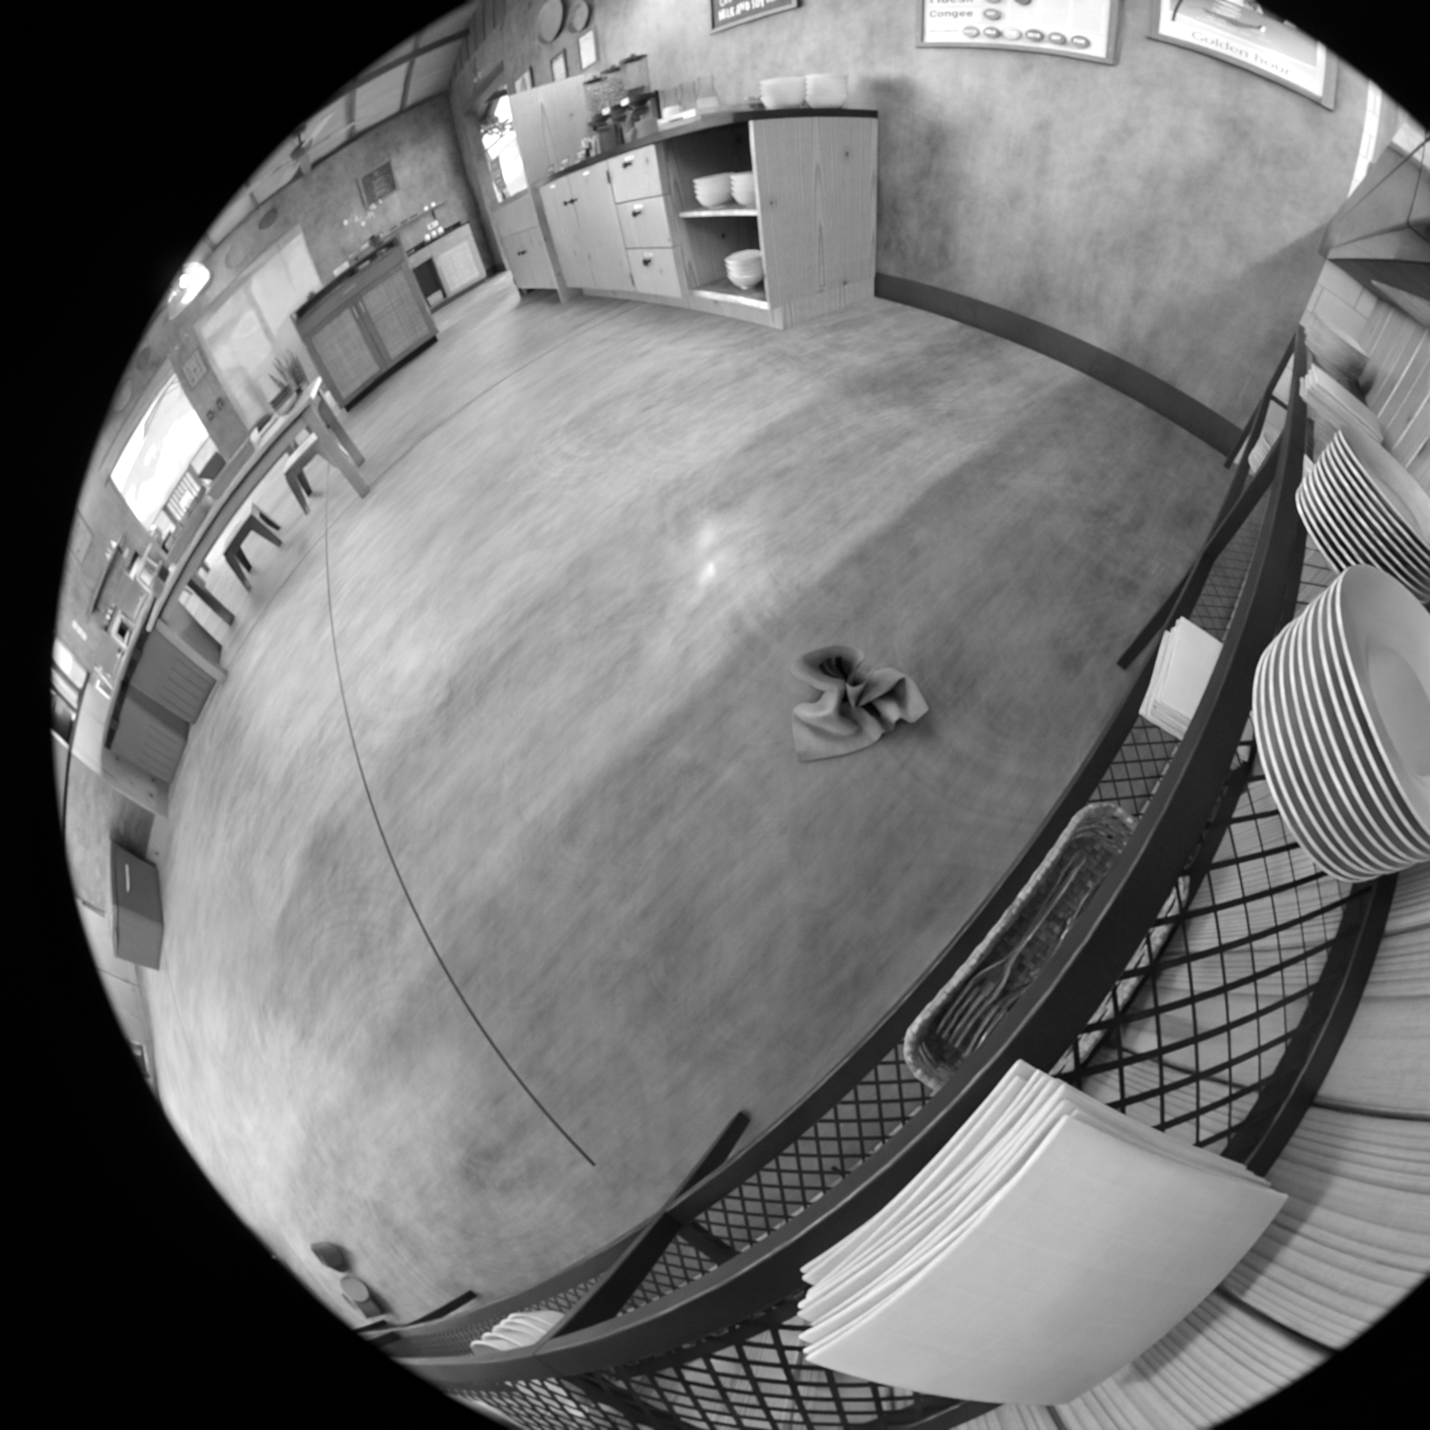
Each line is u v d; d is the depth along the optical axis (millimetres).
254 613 995
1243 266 682
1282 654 161
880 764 763
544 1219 391
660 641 860
